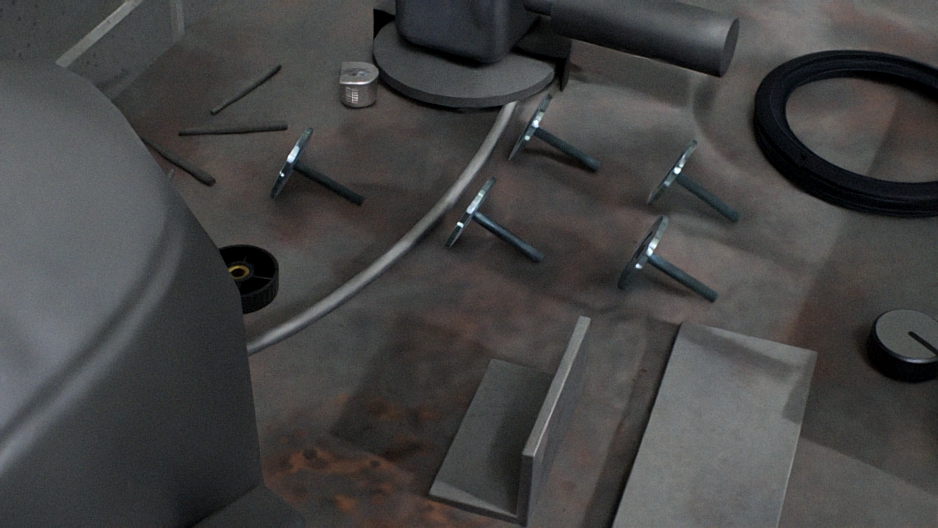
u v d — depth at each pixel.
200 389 0.355
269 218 0.701
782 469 0.577
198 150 0.741
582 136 0.758
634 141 0.756
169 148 0.742
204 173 0.719
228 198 0.712
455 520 0.561
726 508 0.562
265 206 0.708
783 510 0.569
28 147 0.334
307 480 0.576
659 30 0.729
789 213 0.713
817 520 0.565
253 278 0.649
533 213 0.708
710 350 0.629
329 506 0.566
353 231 0.695
